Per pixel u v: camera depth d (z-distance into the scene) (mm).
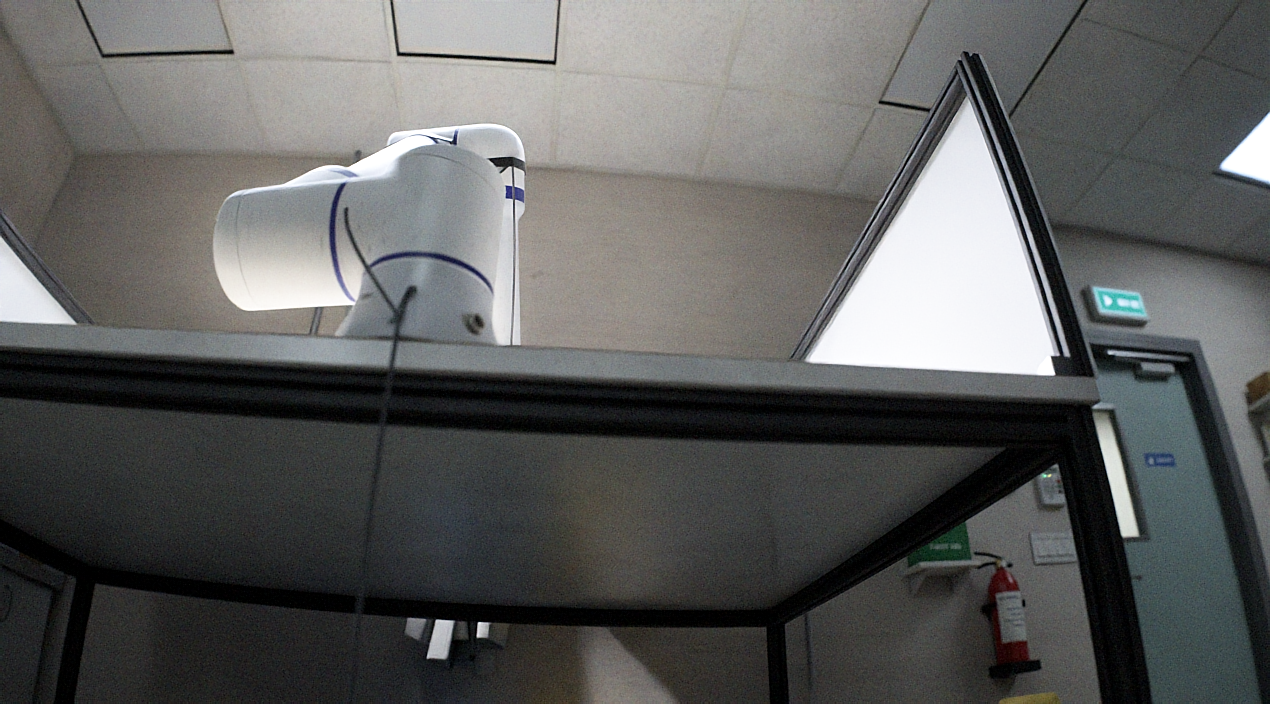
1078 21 2335
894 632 2373
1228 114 2623
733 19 2442
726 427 727
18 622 1839
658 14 2430
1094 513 719
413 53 2586
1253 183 3007
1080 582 2527
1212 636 2566
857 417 754
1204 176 2983
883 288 1415
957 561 2359
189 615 2110
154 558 1538
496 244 892
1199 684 2463
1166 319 3216
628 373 729
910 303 1296
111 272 2634
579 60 2609
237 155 2971
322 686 2079
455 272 809
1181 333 3190
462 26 2475
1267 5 2118
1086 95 2634
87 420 834
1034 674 2344
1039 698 2055
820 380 748
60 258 2632
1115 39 2377
